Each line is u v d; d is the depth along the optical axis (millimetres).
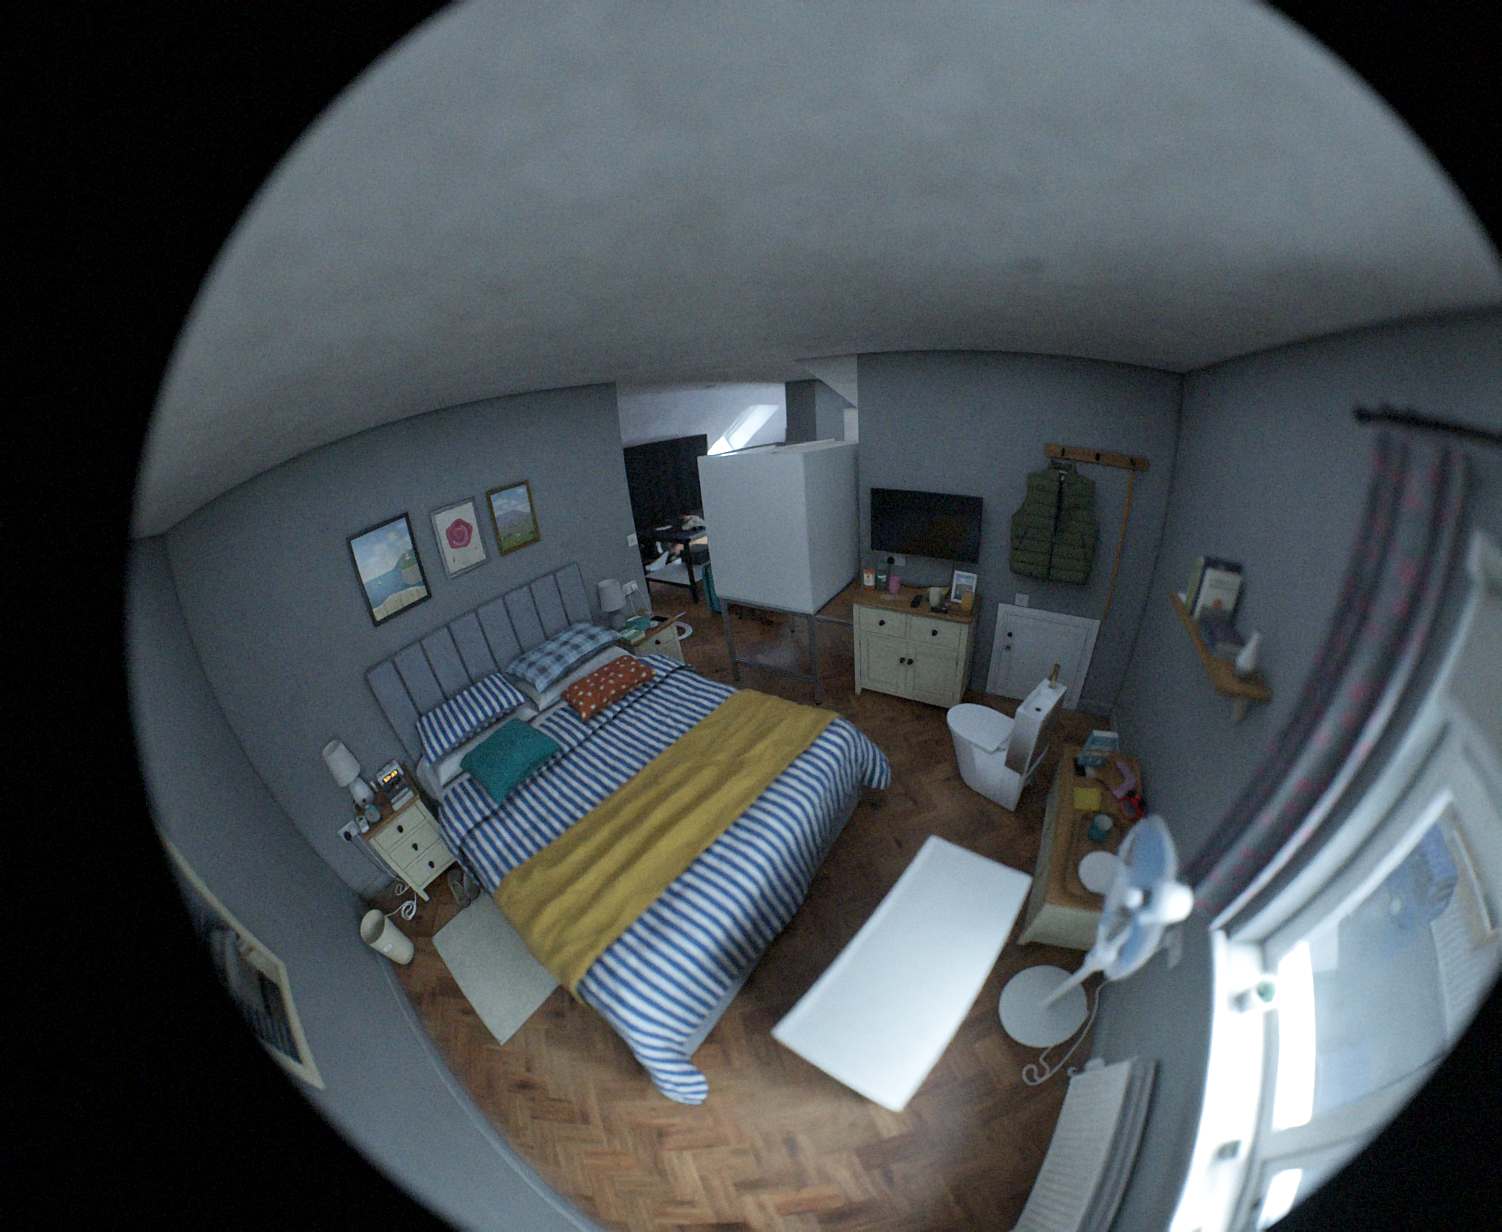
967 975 818
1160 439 1934
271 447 433
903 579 3028
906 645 2789
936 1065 997
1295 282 364
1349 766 392
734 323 1396
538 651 2104
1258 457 985
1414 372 227
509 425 1865
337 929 547
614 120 203
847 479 2812
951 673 2734
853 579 3241
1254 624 991
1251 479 1047
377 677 1288
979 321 1430
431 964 920
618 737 1814
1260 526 989
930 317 1423
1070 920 1257
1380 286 186
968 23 109
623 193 369
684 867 1210
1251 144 126
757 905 1258
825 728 1881
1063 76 155
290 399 323
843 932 1562
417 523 1473
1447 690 213
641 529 4734
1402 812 298
